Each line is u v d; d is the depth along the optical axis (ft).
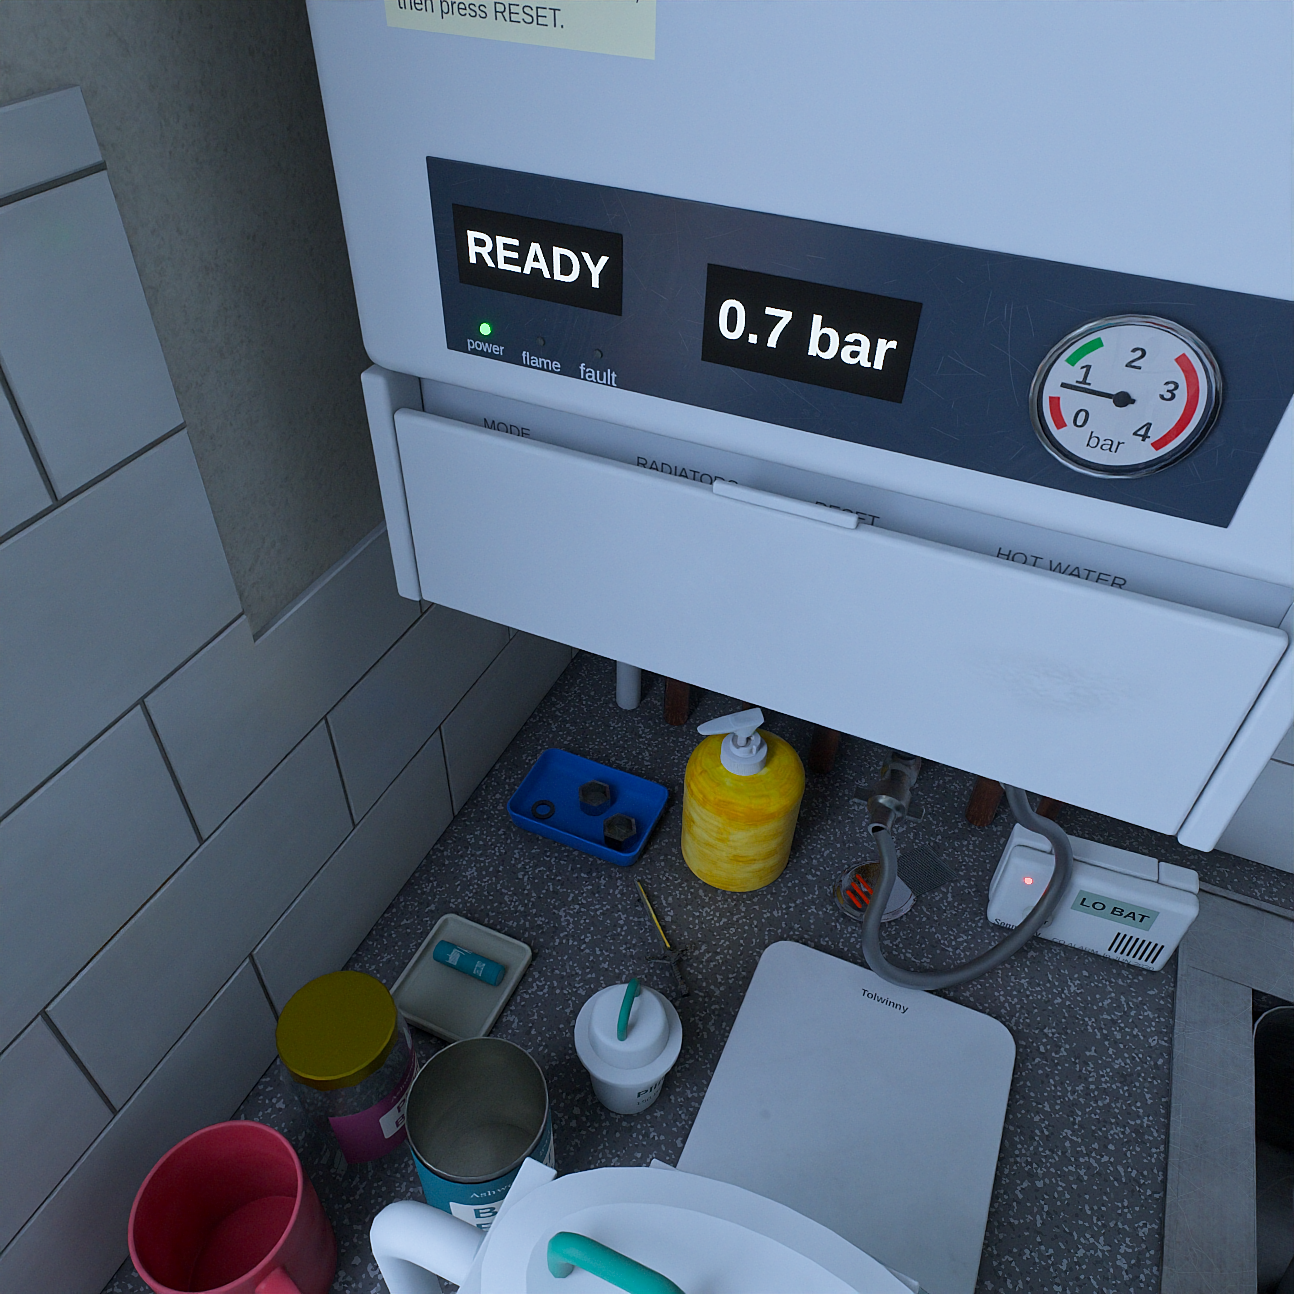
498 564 1.608
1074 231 0.990
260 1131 1.717
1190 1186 1.967
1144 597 1.211
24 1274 1.597
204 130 1.313
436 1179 1.652
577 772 2.702
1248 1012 2.244
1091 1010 2.246
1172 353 1.013
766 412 1.243
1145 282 0.987
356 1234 1.878
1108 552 1.270
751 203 1.101
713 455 1.422
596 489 1.433
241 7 1.311
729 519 1.370
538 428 1.520
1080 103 0.924
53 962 1.463
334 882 2.136
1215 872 2.533
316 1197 1.746
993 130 0.966
